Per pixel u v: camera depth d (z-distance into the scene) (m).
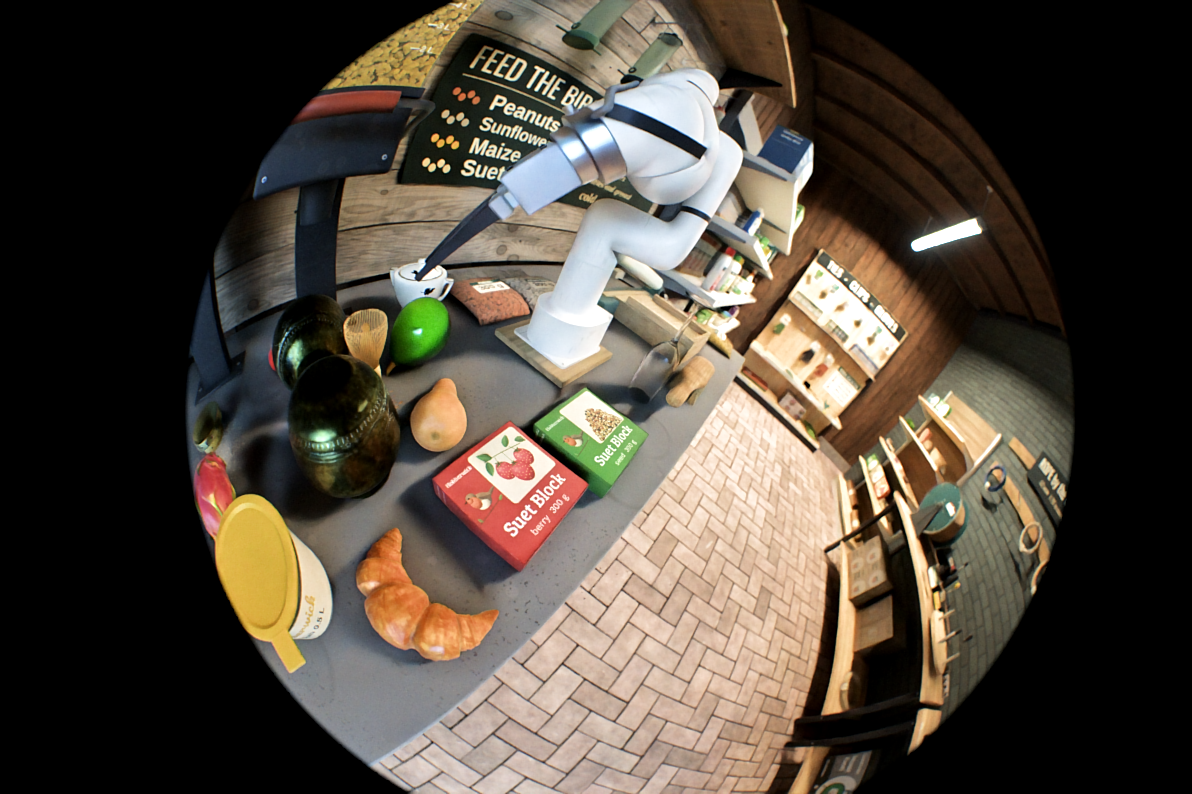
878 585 1.057
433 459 0.263
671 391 0.459
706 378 0.596
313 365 0.124
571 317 0.446
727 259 1.124
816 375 2.863
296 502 0.122
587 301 0.438
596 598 0.950
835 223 2.139
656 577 1.129
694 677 0.792
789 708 0.682
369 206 0.258
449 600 0.175
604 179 0.170
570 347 0.470
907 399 2.346
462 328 0.438
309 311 0.144
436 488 0.226
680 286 1.236
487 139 0.340
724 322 2.603
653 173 0.173
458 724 0.326
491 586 0.206
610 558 1.111
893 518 1.614
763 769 0.342
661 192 0.192
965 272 1.137
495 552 0.233
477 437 0.315
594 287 0.423
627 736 0.507
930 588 0.680
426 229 0.417
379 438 0.167
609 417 0.404
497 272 0.659
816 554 1.708
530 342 0.470
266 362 0.149
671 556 1.247
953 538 0.786
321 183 0.073
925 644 0.364
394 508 0.201
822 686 0.805
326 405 0.119
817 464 2.877
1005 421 0.706
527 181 0.146
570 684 0.633
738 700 0.721
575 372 0.477
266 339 0.157
